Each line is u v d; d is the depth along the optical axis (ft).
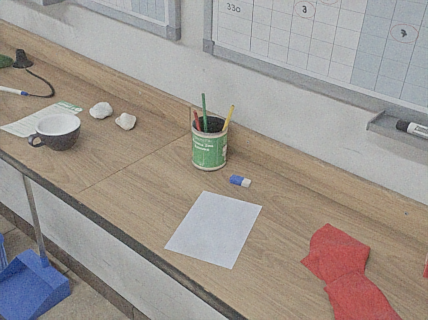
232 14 3.153
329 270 2.668
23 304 6.419
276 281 2.637
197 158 3.429
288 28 2.920
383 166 2.948
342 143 3.069
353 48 2.704
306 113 3.154
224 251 2.806
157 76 3.989
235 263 2.734
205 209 3.110
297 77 3.005
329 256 2.740
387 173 2.951
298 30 2.882
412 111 2.623
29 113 4.078
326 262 2.711
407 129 2.546
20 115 4.045
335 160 3.158
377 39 2.598
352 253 2.746
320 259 2.719
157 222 2.999
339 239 2.871
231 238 2.896
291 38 2.935
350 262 2.738
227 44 3.282
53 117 3.695
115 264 5.981
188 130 3.919
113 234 3.013
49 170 3.422
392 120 2.680
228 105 3.589
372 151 2.954
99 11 4.028
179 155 3.622
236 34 3.197
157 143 3.752
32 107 4.164
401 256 2.830
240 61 3.252
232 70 3.421
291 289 2.596
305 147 3.275
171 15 3.502
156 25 3.649
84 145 3.700
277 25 2.962
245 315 2.451
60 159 3.537
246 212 3.097
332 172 3.138
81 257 6.572
